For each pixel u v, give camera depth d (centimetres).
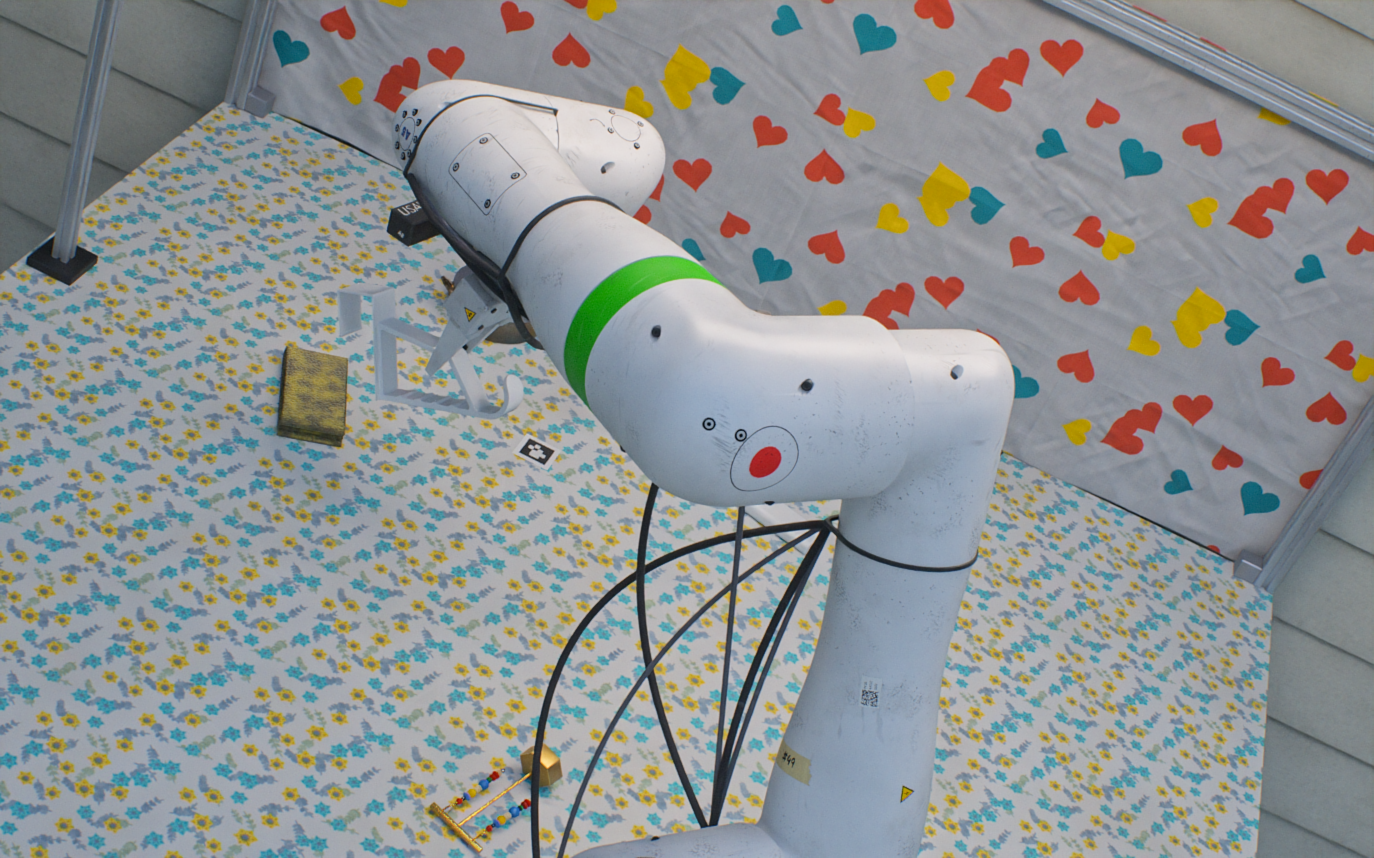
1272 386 225.3
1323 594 242.0
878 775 135.6
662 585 199.0
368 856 158.8
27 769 153.4
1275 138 209.4
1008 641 210.6
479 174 142.4
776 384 118.1
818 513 217.7
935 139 222.8
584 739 178.0
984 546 223.2
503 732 175.3
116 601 171.7
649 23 226.0
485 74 236.1
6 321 196.9
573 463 210.1
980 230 226.4
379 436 202.8
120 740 159.3
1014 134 219.1
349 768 165.7
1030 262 226.8
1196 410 229.9
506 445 208.8
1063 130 216.9
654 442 118.2
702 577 202.1
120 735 159.8
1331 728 251.8
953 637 208.0
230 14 247.7
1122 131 215.1
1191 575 232.8
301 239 226.6
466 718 175.2
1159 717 208.6
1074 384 232.8
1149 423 232.7
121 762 157.5
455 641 182.6
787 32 221.2
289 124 246.1
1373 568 238.3
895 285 234.2
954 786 189.2
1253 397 226.8
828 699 136.1
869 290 235.7
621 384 121.1
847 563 133.6
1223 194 214.7
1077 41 211.1
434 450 204.0
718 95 227.8
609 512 205.6
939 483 128.8
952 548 131.0
